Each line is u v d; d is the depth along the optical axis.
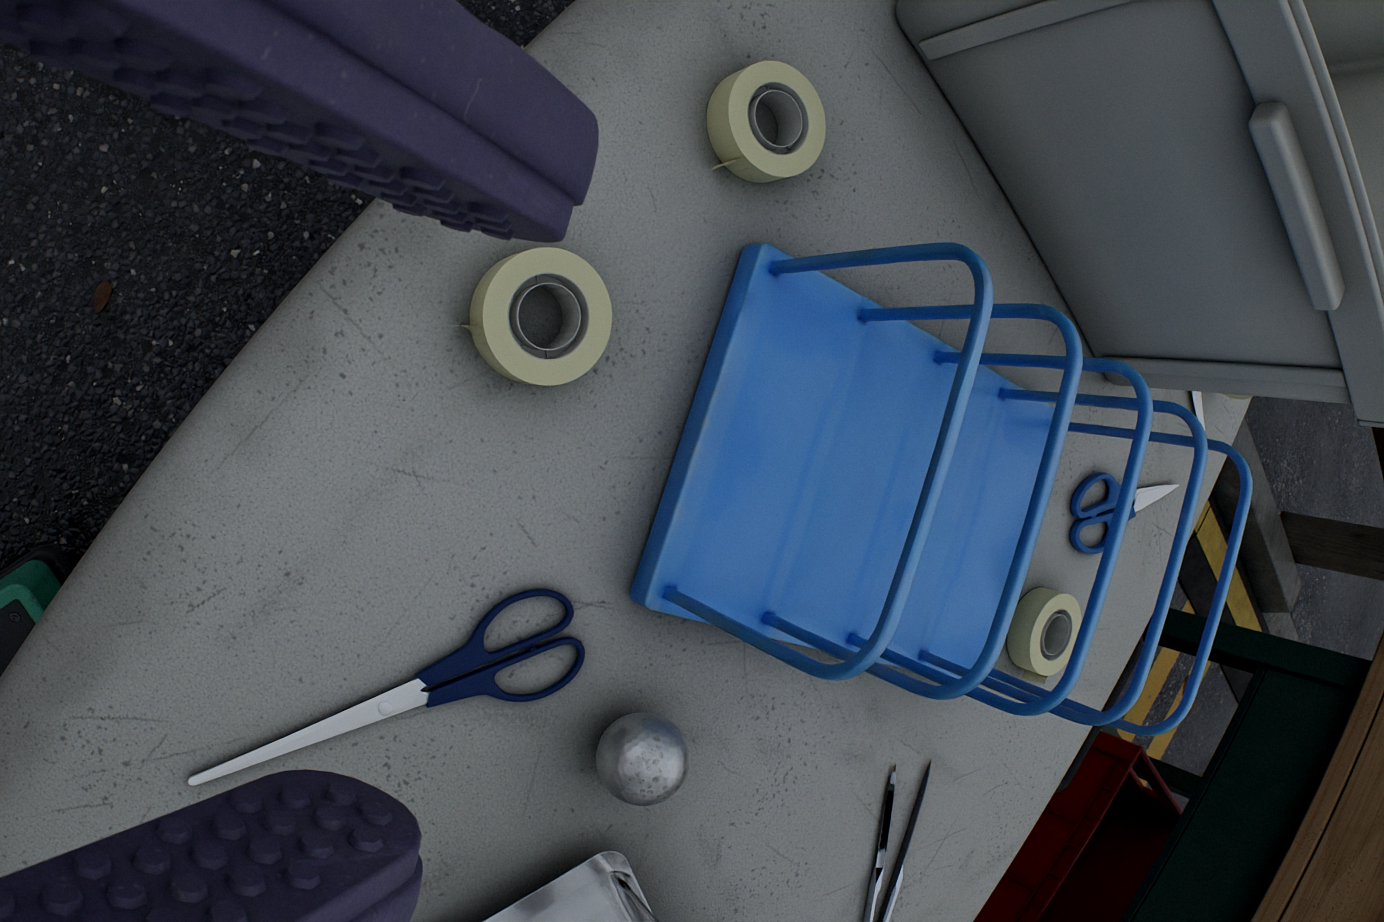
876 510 0.440
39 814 0.274
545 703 0.380
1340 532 2.138
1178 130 0.368
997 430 0.480
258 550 0.313
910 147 0.451
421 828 0.356
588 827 0.398
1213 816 0.813
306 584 0.323
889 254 0.324
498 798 0.373
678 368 0.395
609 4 0.358
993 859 0.563
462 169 0.052
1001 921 1.101
